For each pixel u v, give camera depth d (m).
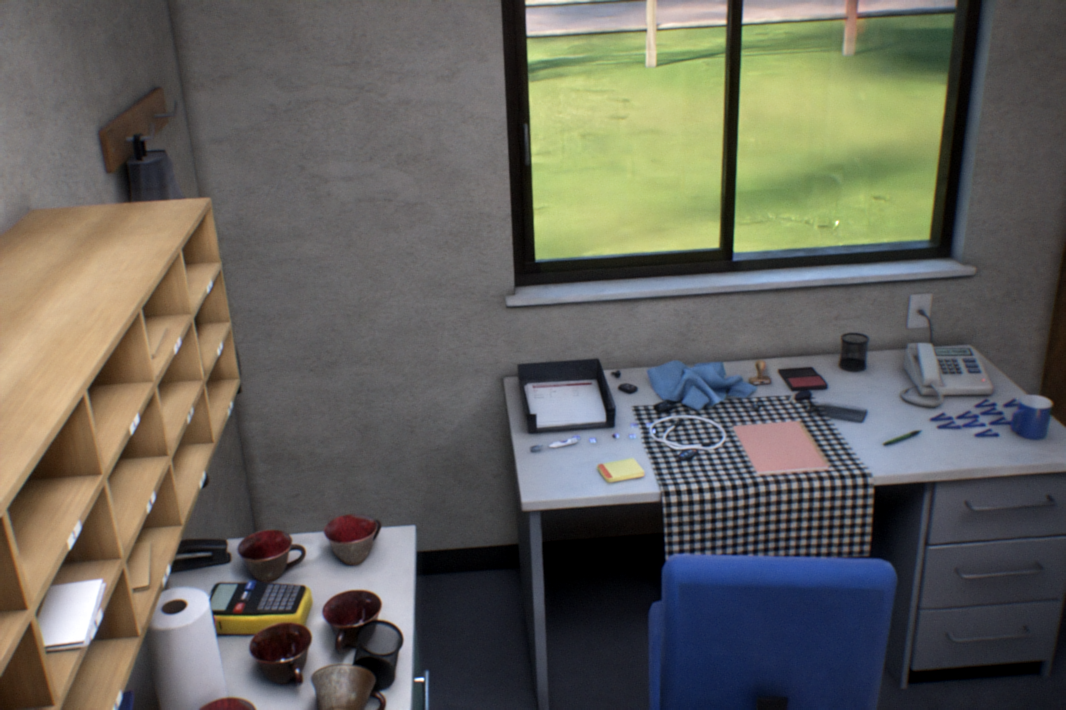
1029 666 3.113
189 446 1.783
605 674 3.216
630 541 3.713
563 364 3.347
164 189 2.392
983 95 3.166
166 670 1.736
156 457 1.512
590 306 3.357
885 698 3.067
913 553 2.938
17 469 1.021
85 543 1.274
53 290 1.483
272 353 3.357
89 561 1.284
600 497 2.736
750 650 2.131
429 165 3.151
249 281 3.259
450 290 3.309
